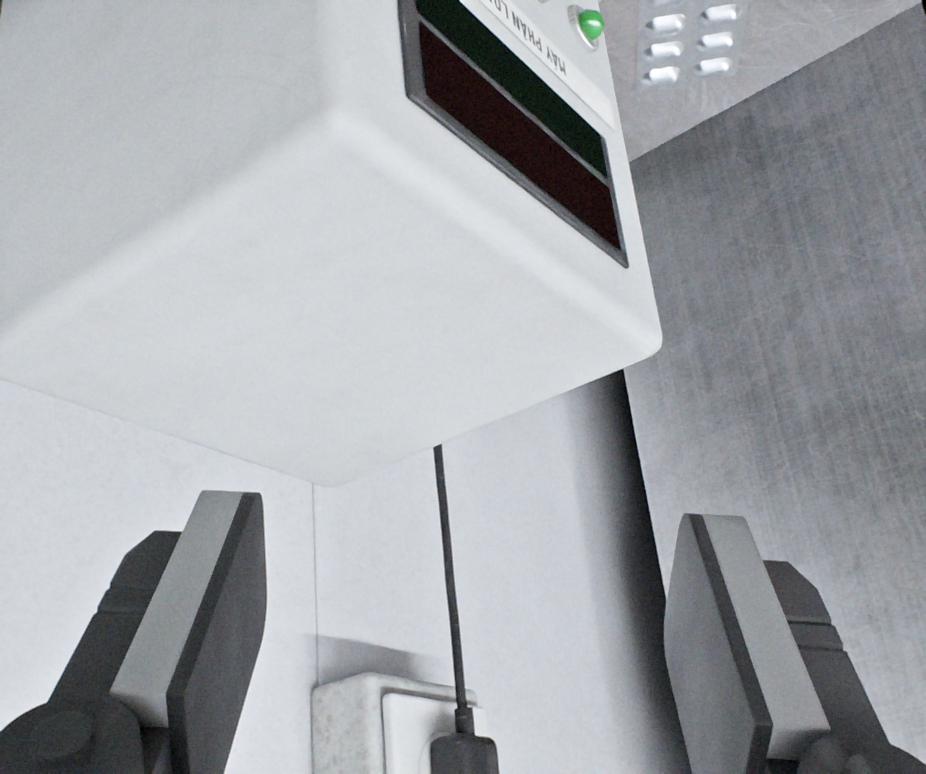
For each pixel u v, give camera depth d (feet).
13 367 1.192
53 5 1.309
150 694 0.319
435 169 0.985
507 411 1.408
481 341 1.233
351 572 2.145
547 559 2.772
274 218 0.991
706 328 2.874
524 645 2.550
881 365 2.547
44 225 1.156
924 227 2.587
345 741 1.846
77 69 1.218
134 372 1.225
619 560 3.092
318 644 2.006
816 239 2.753
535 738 2.455
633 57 1.955
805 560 2.518
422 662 2.226
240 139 0.965
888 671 2.338
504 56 1.181
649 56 1.938
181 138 1.031
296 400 1.324
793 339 2.707
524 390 1.357
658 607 3.185
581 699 2.668
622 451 3.367
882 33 2.820
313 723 1.908
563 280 1.146
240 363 1.228
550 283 1.141
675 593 0.435
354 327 1.179
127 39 1.162
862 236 2.678
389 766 1.804
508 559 2.624
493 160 1.075
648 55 1.938
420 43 1.031
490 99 1.113
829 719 0.340
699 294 2.921
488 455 2.718
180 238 1.013
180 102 1.052
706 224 2.977
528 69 1.224
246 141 0.958
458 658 1.942
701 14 1.876
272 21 0.989
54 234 1.136
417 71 1.006
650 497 2.824
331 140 0.909
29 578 1.584
